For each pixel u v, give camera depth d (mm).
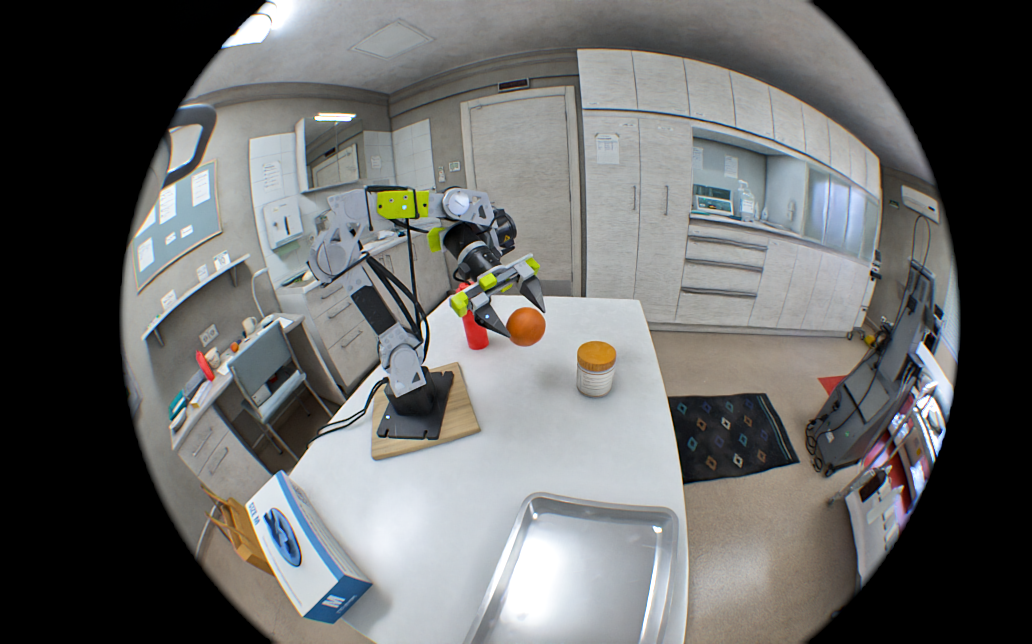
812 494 595
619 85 1195
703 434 1166
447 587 192
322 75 850
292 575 92
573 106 1780
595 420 442
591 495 317
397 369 385
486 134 2047
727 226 1539
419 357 416
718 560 564
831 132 721
